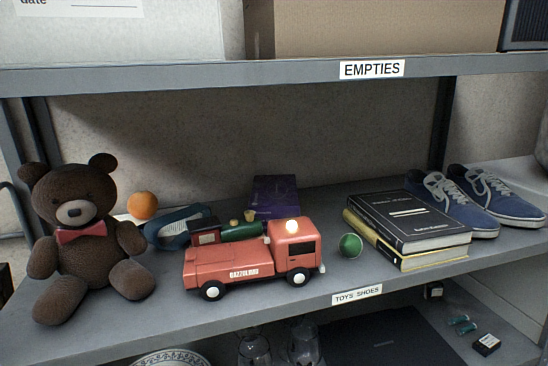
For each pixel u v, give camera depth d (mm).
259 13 566
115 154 848
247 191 993
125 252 582
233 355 885
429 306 1038
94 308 541
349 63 431
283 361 863
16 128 766
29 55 366
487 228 683
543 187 900
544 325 863
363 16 502
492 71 504
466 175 861
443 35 545
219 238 648
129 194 893
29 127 740
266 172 991
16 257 861
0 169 784
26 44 362
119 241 562
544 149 931
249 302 544
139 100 822
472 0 536
